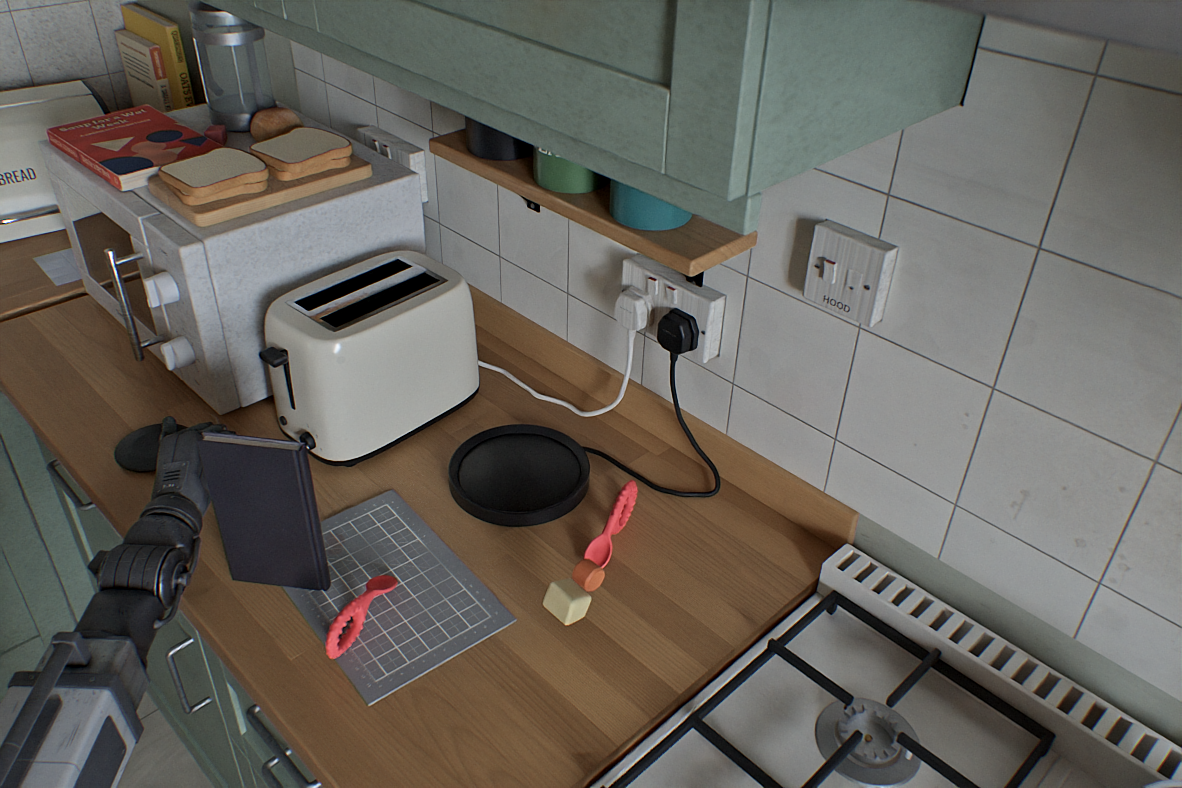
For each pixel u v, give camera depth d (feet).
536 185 3.804
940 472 3.368
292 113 4.769
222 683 4.300
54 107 5.976
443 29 2.736
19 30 6.410
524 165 3.964
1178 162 2.465
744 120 2.124
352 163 4.472
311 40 3.423
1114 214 2.623
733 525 3.933
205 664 4.416
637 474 4.146
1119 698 3.232
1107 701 3.271
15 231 5.759
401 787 2.959
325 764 3.017
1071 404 2.923
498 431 4.301
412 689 3.249
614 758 3.108
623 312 4.000
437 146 4.152
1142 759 3.120
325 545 3.771
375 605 3.528
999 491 3.225
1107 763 3.046
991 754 3.170
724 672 3.389
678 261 3.357
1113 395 2.819
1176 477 2.781
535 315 4.777
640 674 3.319
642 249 3.467
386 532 3.837
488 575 3.677
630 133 2.361
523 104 2.610
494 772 3.006
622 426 4.454
